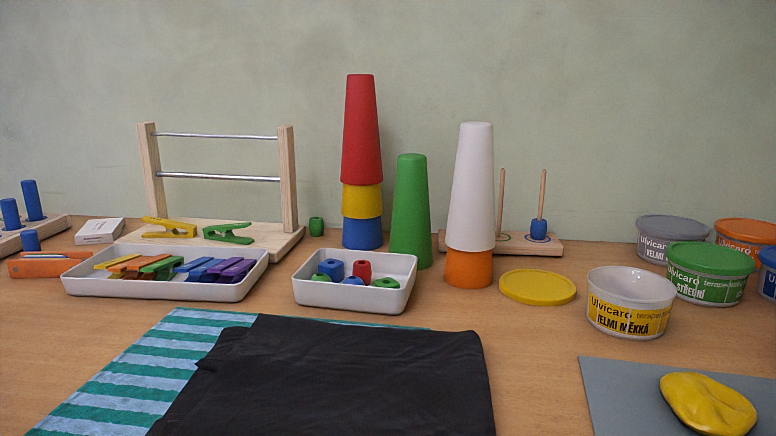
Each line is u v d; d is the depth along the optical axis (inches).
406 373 19.73
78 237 33.89
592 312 24.07
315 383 19.34
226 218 38.98
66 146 38.94
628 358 21.69
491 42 32.59
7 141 39.50
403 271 28.82
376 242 33.60
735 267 25.51
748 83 31.32
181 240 32.67
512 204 35.63
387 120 35.02
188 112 36.78
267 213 38.38
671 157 33.25
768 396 19.14
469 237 27.12
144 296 26.41
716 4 30.27
